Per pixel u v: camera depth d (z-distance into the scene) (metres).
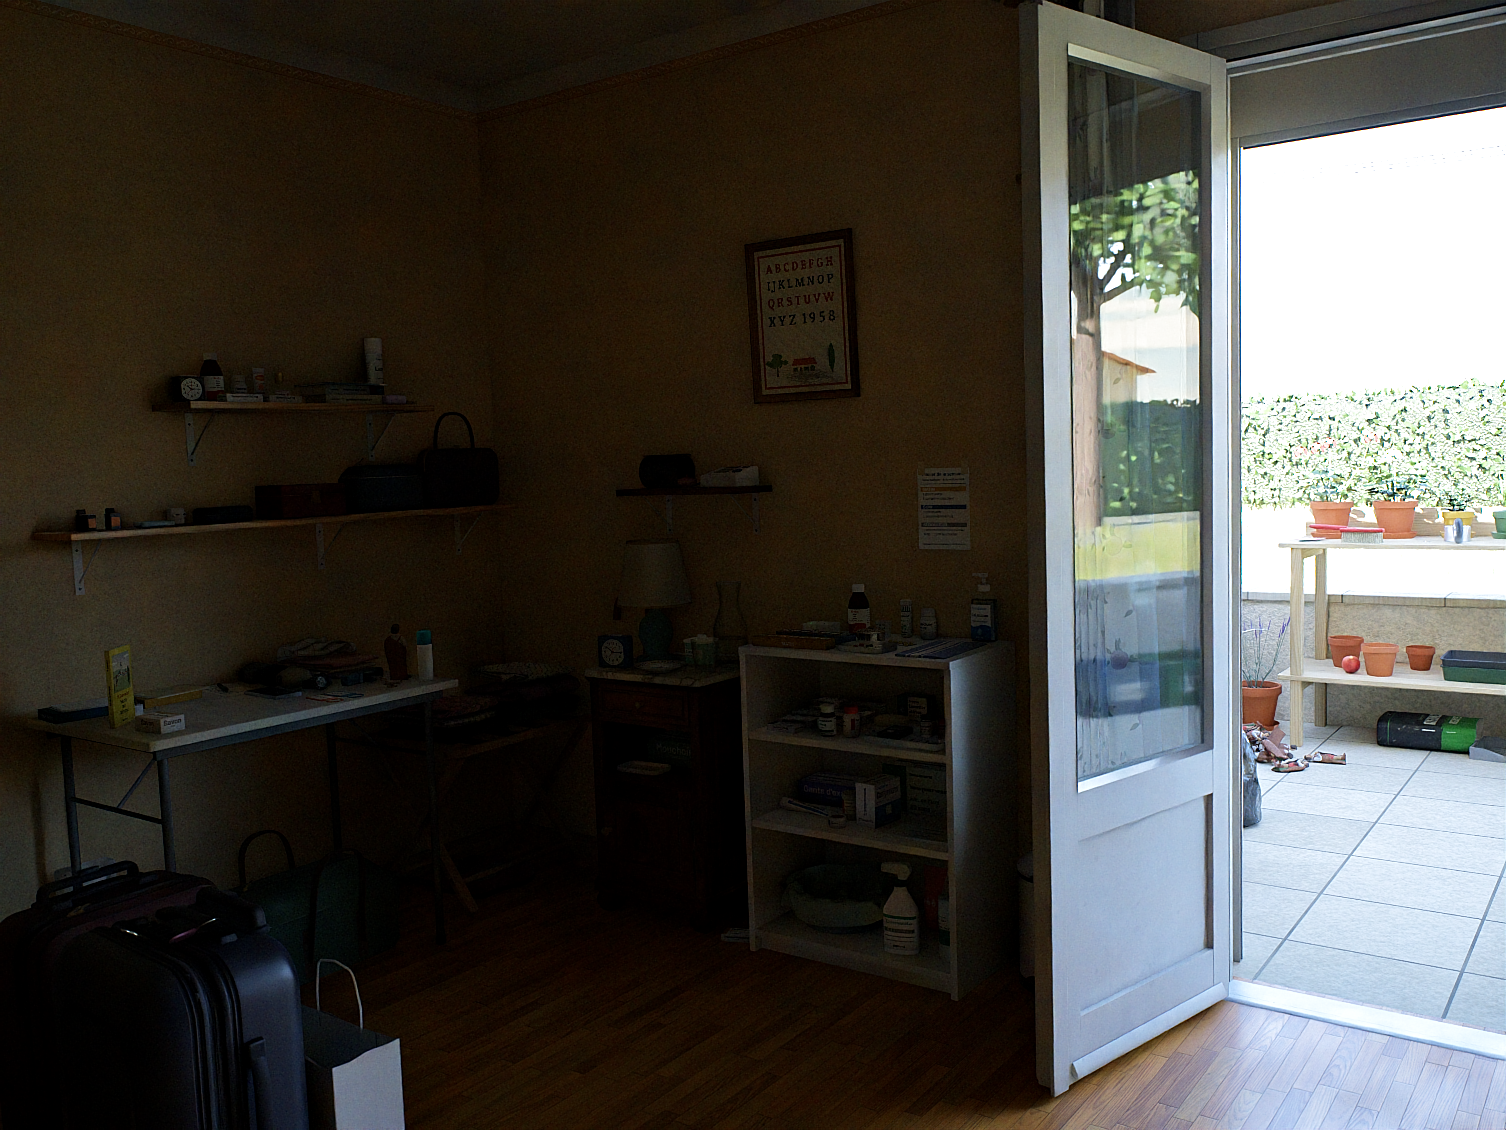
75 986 1.974
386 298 3.903
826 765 3.568
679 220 3.728
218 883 3.495
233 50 3.474
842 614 3.520
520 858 3.894
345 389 3.618
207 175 3.423
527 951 3.391
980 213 3.175
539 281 4.079
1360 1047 2.695
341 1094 2.043
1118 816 2.625
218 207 3.451
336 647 3.557
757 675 3.314
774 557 3.637
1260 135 2.960
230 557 3.503
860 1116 2.486
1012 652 3.191
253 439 3.551
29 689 3.083
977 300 3.201
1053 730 2.451
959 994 2.996
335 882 3.307
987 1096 2.546
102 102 3.193
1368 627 5.595
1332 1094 2.506
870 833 3.149
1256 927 3.378
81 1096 1.993
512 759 4.355
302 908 3.200
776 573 3.638
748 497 3.672
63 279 3.126
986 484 3.232
